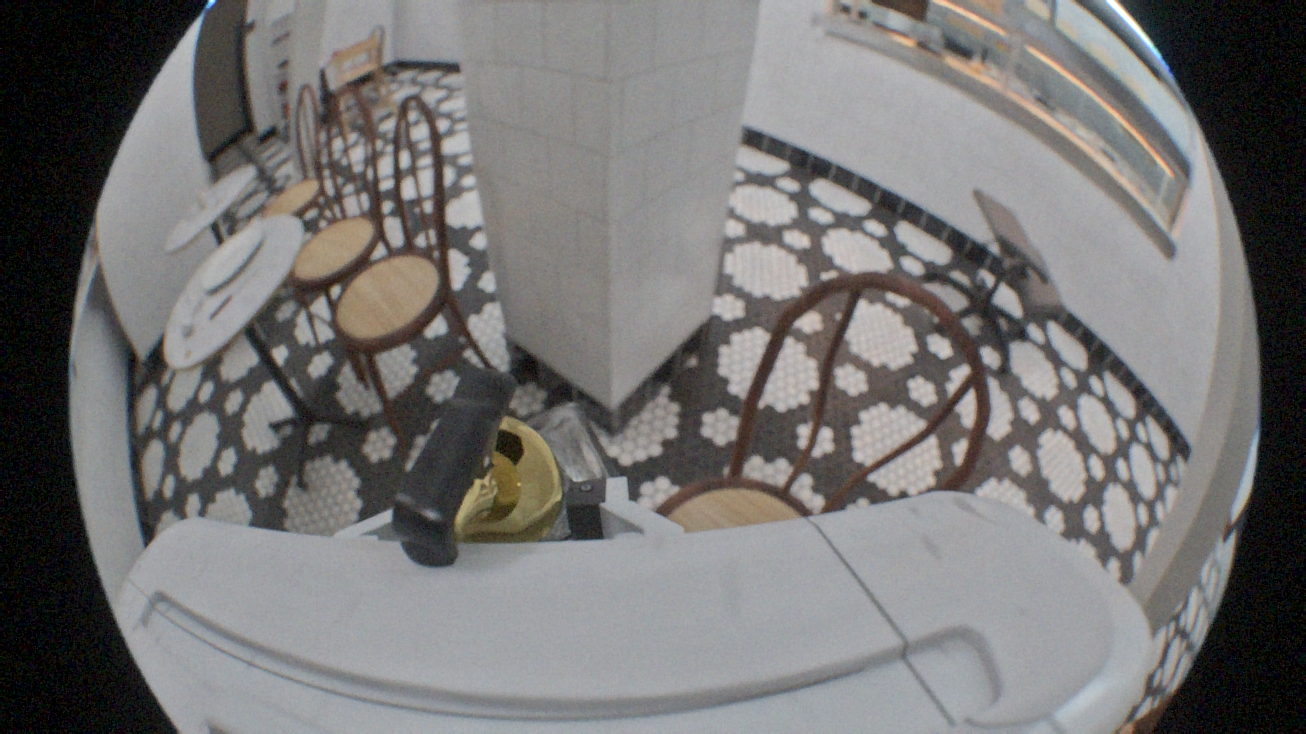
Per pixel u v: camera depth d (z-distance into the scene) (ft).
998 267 7.399
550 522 0.336
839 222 7.911
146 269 3.877
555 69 2.429
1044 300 5.251
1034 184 5.860
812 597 0.197
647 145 2.908
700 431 5.236
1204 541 1.163
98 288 2.560
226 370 5.177
